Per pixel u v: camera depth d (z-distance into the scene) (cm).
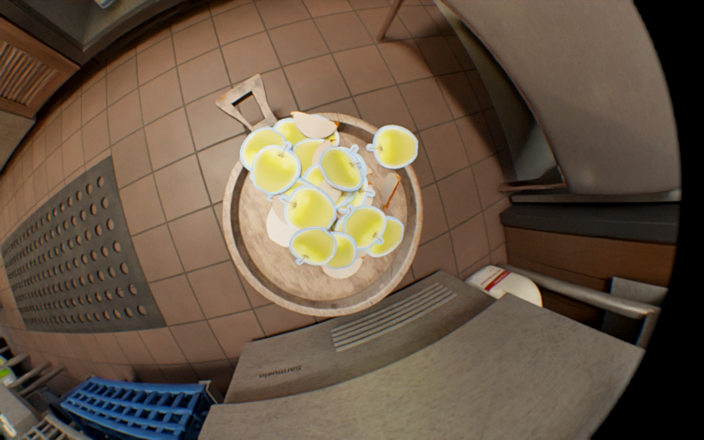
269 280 44.7
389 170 45.4
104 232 58.2
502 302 26.7
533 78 25.7
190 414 27.8
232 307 58.5
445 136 60.2
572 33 11.4
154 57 61.3
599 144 16.2
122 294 58.4
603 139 14.8
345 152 41.0
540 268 42.1
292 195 39.9
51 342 56.6
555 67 19.2
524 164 60.0
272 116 44.4
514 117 60.6
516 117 60.6
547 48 18.4
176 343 57.9
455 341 25.5
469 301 36.2
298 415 22.9
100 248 58.0
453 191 59.6
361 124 43.6
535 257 44.4
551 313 16.4
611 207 17.7
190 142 60.1
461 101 60.7
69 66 46.4
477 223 59.3
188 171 59.8
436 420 14.1
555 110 24.5
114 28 46.2
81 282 58.1
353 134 45.5
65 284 57.7
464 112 60.5
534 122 60.7
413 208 43.9
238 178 44.0
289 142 41.8
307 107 60.5
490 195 59.6
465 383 17.1
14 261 57.2
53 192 59.6
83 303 58.0
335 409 22.4
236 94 44.7
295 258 44.8
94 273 57.7
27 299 56.6
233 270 58.9
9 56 21.8
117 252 58.0
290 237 42.9
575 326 10.7
